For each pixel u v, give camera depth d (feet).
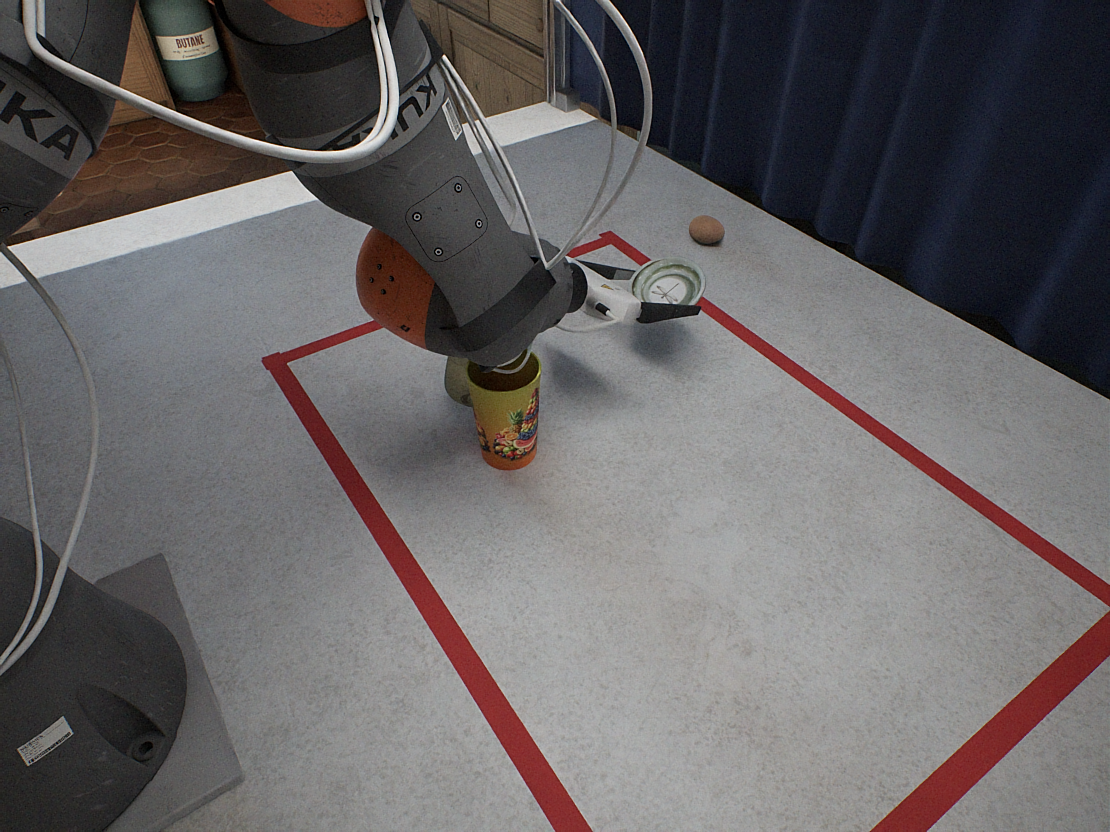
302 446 3.003
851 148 3.717
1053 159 3.031
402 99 1.748
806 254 3.949
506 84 7.430
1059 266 3.108
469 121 2.012
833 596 2.468
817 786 2.047
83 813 1.903
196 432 3.071
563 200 4.416
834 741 2.132
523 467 2.901
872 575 2.524
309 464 2.932
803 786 2.047
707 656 2.323
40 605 1.750
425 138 1.839
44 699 1.783
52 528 2.730
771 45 3.947
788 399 3.151
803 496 2.773
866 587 2.491
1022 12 2.897
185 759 2.081
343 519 2.733
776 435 3.001
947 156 3.368
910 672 2.276
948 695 2.224
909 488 2.793
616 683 2.265
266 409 3.163
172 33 11.476
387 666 2.318
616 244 4.054
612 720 2.184
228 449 2.999
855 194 3.841
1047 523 2.668
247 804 2.040
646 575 2.538
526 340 2.295
